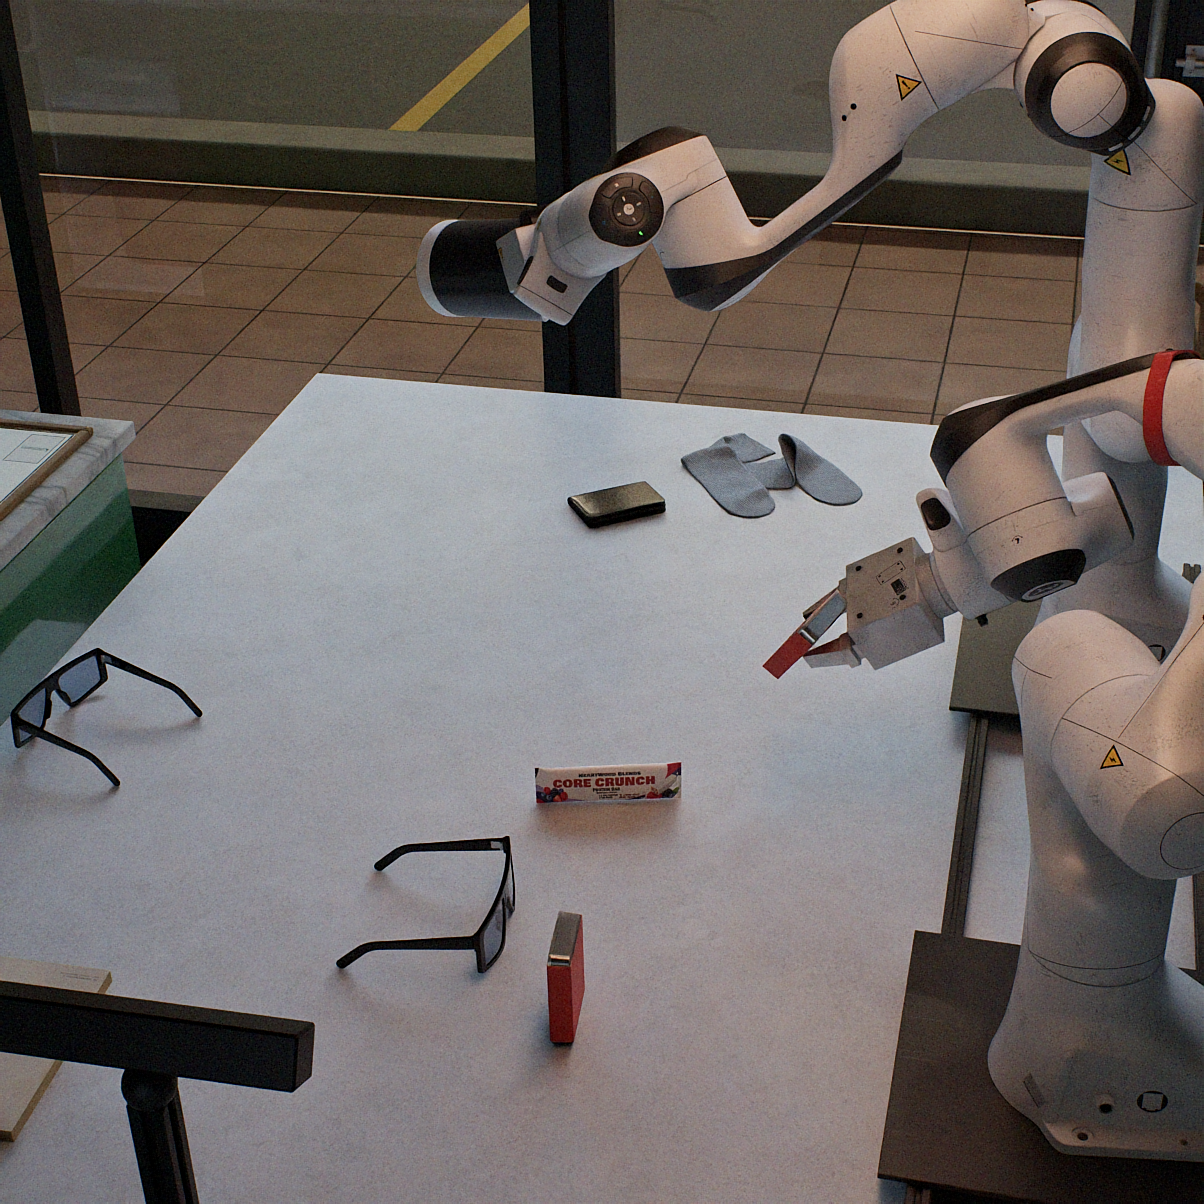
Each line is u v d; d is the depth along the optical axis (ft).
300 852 6.191
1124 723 4.374
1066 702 4.557
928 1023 5.327
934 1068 5.178
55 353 12.210
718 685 6.982
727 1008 5.521
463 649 7.234
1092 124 5.654
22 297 12.009
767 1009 5.514
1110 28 5.751
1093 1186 4.813
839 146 5.948
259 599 7.590
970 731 6.578
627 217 5.874
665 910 5.901
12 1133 5.128
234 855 6.185
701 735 6.710
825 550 7.829
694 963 5.690
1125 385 5.230
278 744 6.720
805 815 6.300
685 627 7.335
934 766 6.519
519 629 7.350
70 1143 5.130
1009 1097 5.058
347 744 6.711
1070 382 5.360
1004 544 5.495
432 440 8.800
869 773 6.493
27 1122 5.199
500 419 8.978
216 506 8.284
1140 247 6.015
